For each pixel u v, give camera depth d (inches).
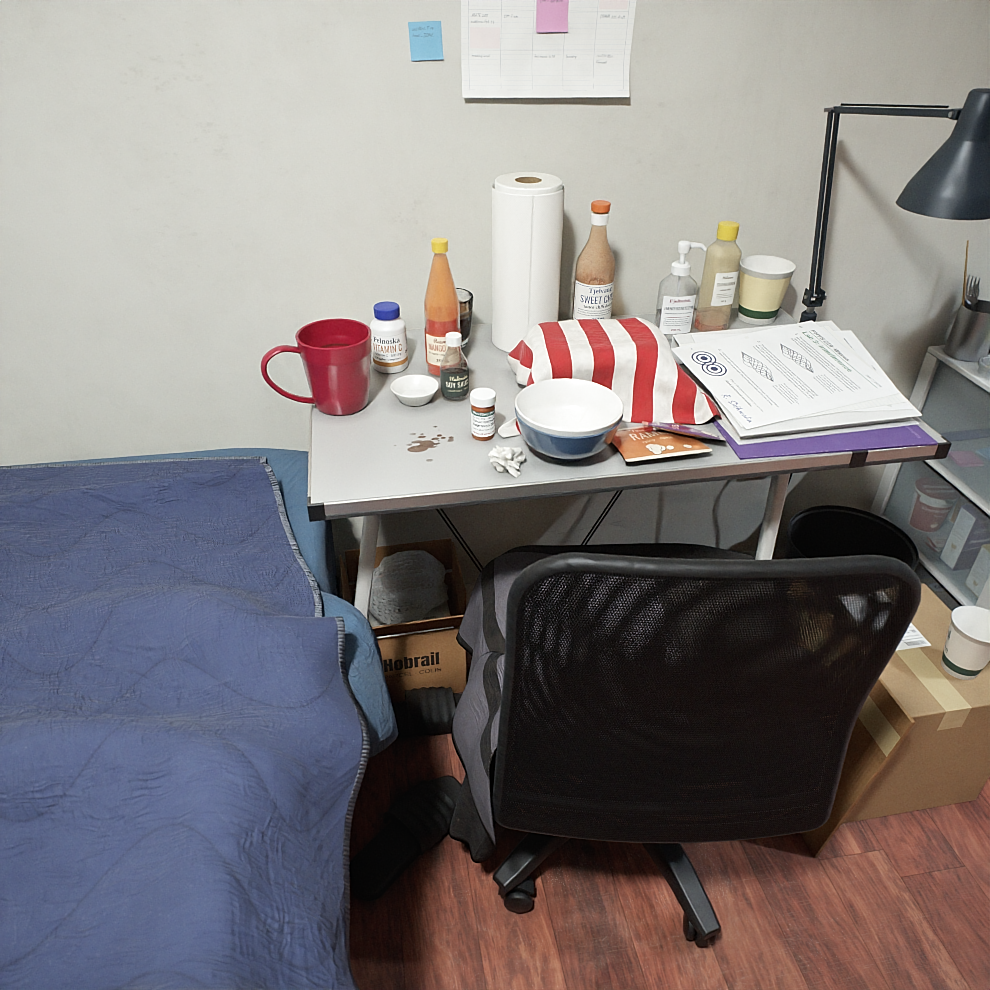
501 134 52.53
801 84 54.33
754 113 54.83
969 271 65.21
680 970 51.21
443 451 44.30
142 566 45.38
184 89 47.90
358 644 42.92
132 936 27.52
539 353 46.91
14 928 28.88
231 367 58.22
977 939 53.21
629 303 61.17
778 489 51.55
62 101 47.18
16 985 27.35
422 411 48.02
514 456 42.46
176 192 50.97
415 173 52.92
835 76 54.46
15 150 48.16
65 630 40.47
